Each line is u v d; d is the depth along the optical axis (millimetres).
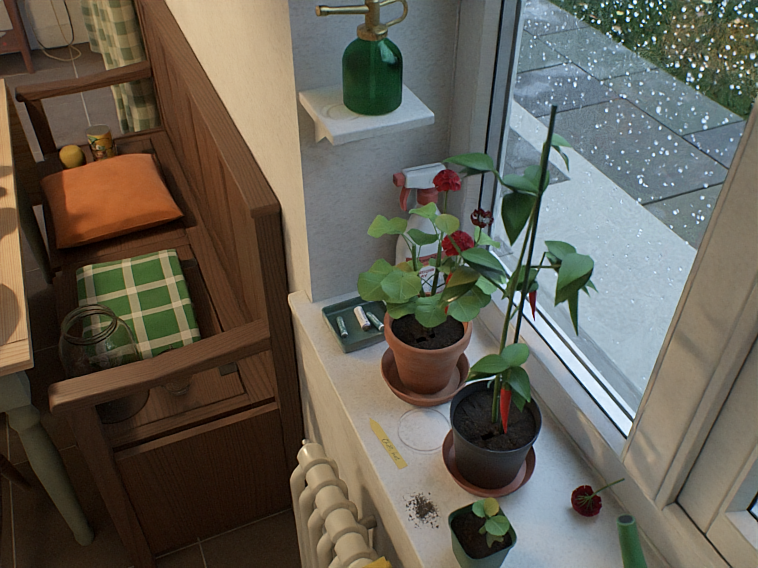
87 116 3627
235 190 1450
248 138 1420
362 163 1126
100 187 2138
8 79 3933
